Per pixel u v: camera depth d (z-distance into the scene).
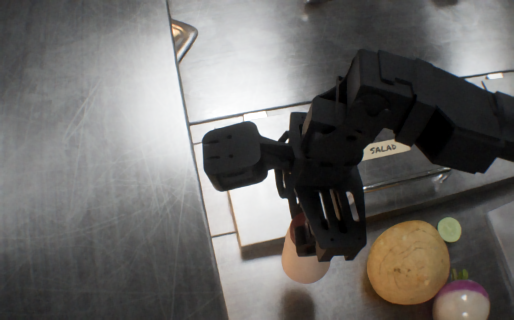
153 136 0.269
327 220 0.360
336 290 0.610
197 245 0.240
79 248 0.236
